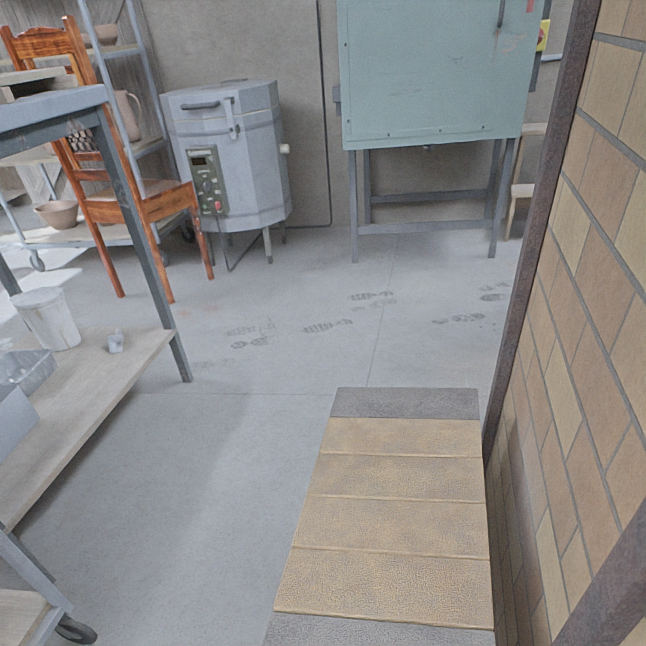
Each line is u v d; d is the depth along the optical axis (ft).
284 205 8.739
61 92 3.839
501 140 8.728
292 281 8.541
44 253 11.071
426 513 2.241
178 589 4.000
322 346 6.746
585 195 1.925
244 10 8.215
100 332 5.910
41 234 9.831
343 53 6.411
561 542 1.874
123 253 10.549
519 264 2.740
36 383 5.013
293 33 8.339
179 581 4.058
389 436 2.672
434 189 9.771
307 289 8.227
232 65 8.785
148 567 4.196
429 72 6.432
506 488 3.044
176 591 3.987
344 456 2.585
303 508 2.337
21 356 5.313
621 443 1.403
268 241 8.914
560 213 2.282
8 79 3.579
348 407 2.906
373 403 2.912
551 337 2.265
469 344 6.419
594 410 1.639
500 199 7.783
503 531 3.027
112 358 5.391
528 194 8.326
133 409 6.027
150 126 9.577
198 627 3.726
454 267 8.334
